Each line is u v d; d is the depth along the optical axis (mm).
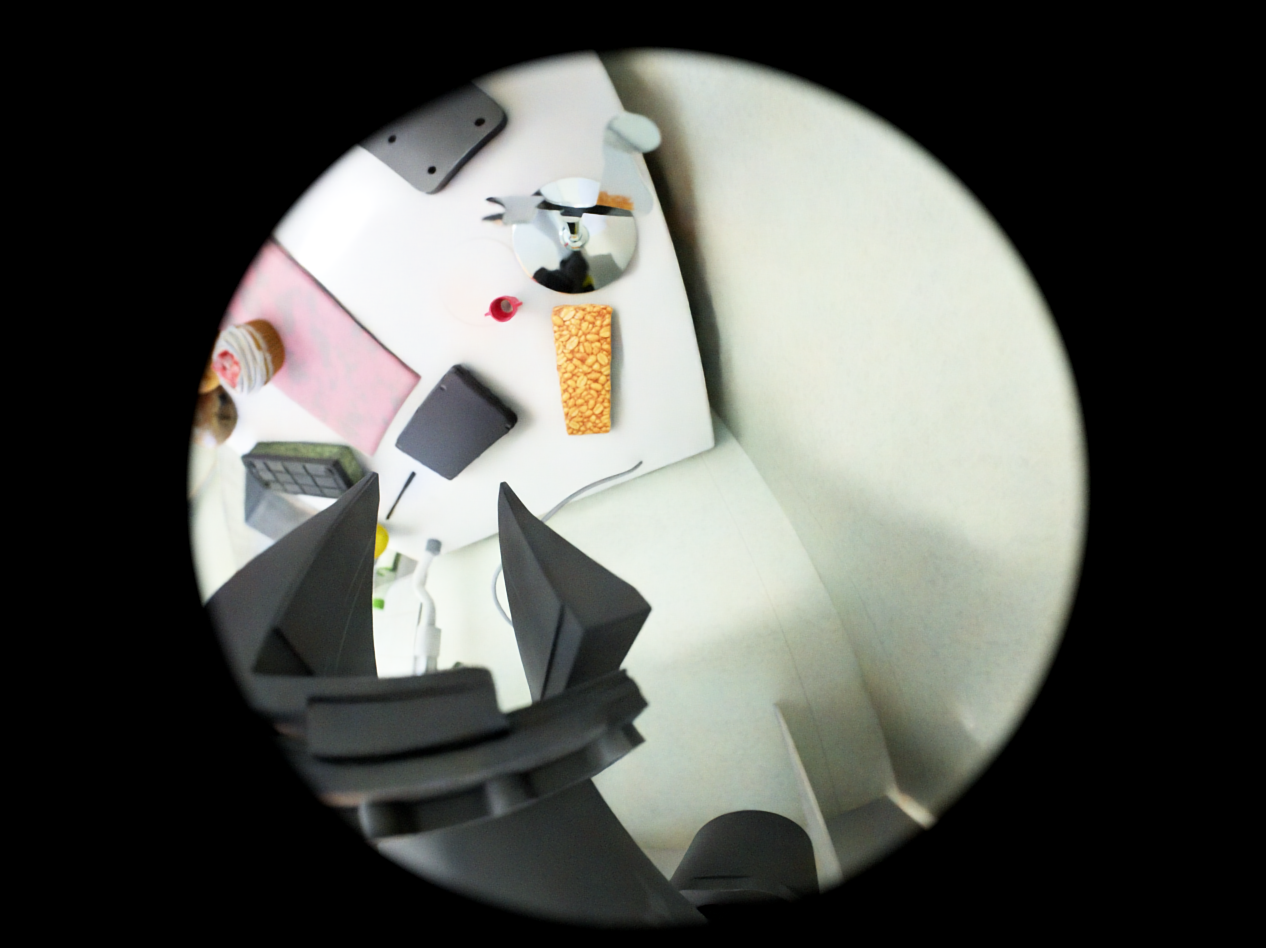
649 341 183
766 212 78
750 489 295
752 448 293
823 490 165
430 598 289
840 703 137
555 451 256
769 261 104
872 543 120
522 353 168
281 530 343
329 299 72
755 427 257
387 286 91
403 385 149
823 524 180
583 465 282
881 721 107
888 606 109
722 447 347
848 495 135
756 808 103
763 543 253
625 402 227
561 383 184
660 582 270
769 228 85
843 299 75
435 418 168
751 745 145
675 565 275
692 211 133
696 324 282
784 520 258
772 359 163
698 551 275
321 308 72
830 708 138
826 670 160
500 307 123
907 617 91
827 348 103
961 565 54
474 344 150
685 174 102
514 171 66
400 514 270
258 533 260
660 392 225
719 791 125
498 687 246
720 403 345
